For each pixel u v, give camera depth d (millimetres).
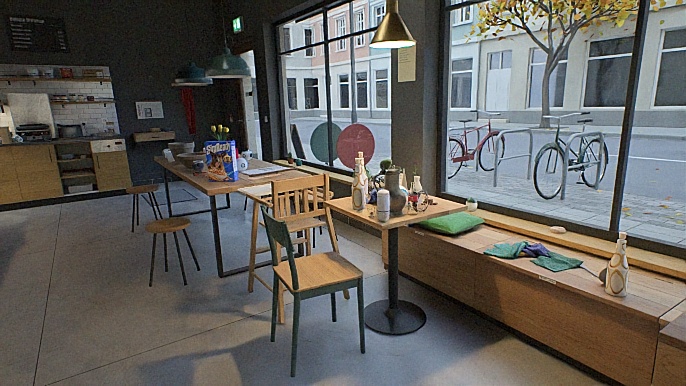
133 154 6763
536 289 2072
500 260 2202
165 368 2103
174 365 2124
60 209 5484
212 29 7104
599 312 1826
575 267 2080
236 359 2151
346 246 3734
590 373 1953
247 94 6458
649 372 1697
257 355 2178
